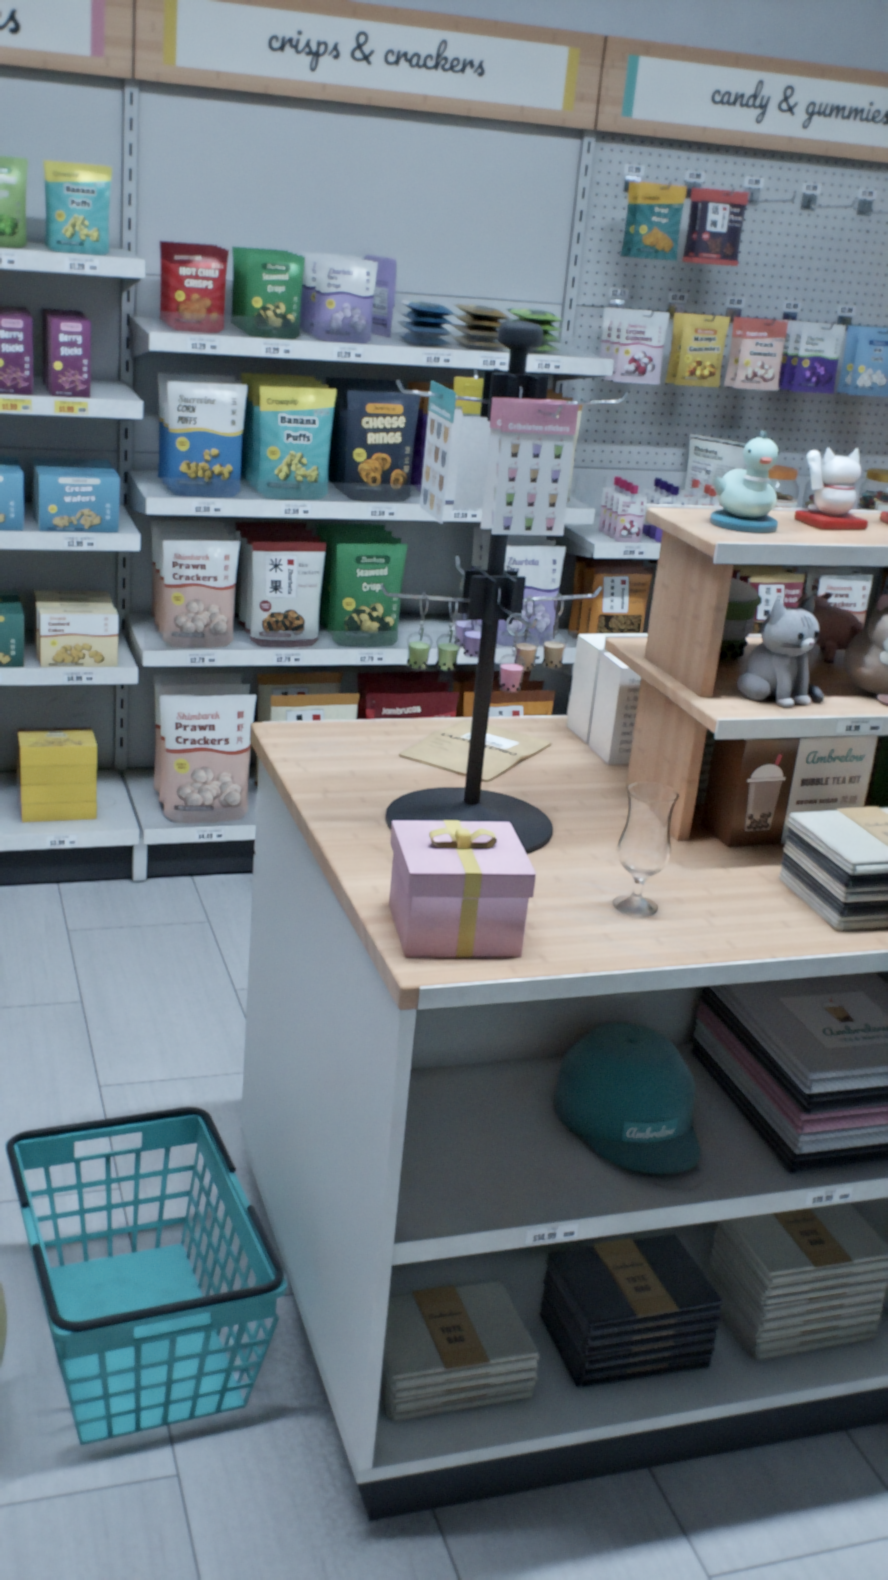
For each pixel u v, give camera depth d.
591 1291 2.070
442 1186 1.894
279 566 3.479
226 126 3.360
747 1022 2.077
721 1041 2.147
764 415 4.019
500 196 3.598
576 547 3.773
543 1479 2.026
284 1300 2.320
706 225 3.592
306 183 3.455
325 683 3.738
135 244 3.384
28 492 3.521
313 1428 2.092
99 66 3.209
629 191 3.567
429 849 1.684
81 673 3.395
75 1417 1.994
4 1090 2.758
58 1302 1.957
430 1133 1.996
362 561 3.537
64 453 3.513
